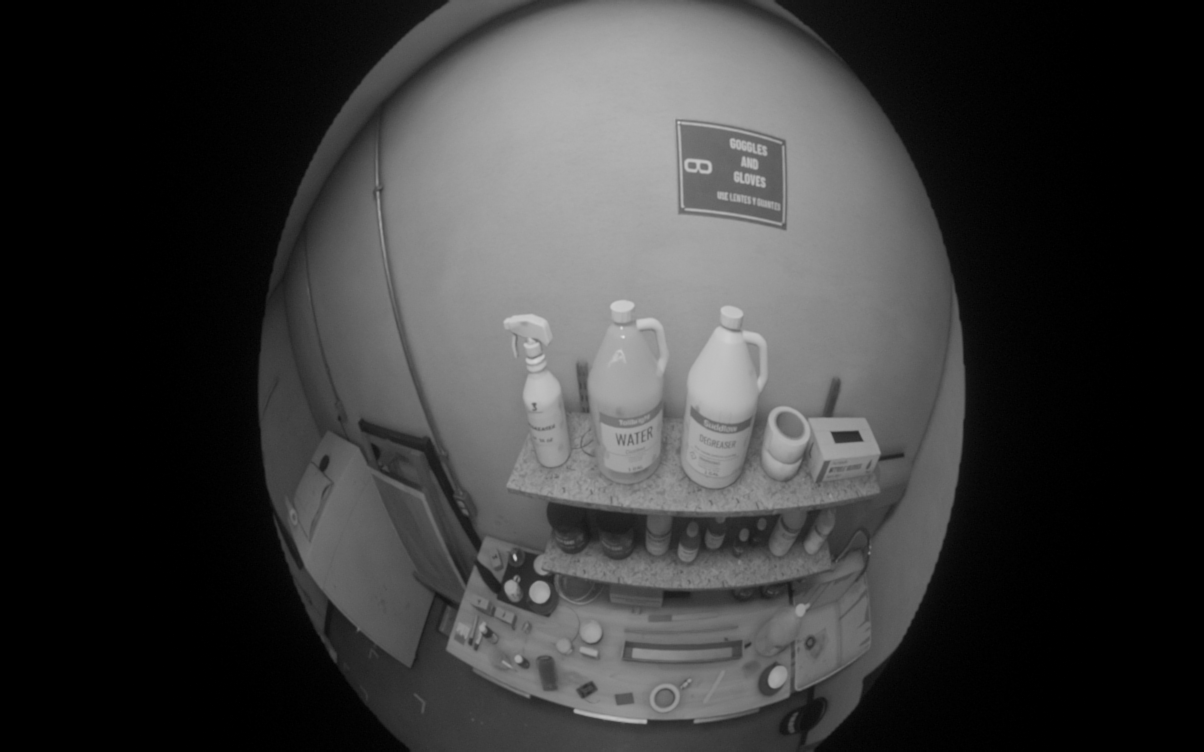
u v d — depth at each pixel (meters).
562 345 0.751
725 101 0.402
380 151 0.494
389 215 0.615
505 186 0.569
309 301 0.827
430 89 0.411
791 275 0.554
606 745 1.093
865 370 0.600
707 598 1.073
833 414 0.694
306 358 1.146
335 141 0.285
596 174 0.538
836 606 1.063
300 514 0.719
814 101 0.317
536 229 0.615
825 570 0.674
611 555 0.845
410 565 1.557
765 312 0.612
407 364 0.892
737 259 0.571
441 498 1.301
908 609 0.343
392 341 0.855
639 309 0.672
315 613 0.780
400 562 1.455
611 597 1.087
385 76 0.236
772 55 0.291
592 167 0.531
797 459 0.555
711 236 0.560
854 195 0.398
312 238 0.648
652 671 0.871
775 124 0.394
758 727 0.961
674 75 0.395
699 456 0.583
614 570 0.829
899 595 0.505
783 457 0.560
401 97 0.400
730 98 0.395
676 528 0.915
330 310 0.852
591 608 1.097
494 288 0.702
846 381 0.635
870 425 0.676
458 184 0.570
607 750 1.060
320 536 0.740
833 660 0.804
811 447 0.600
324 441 1.232
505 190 0.574
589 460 0.699
